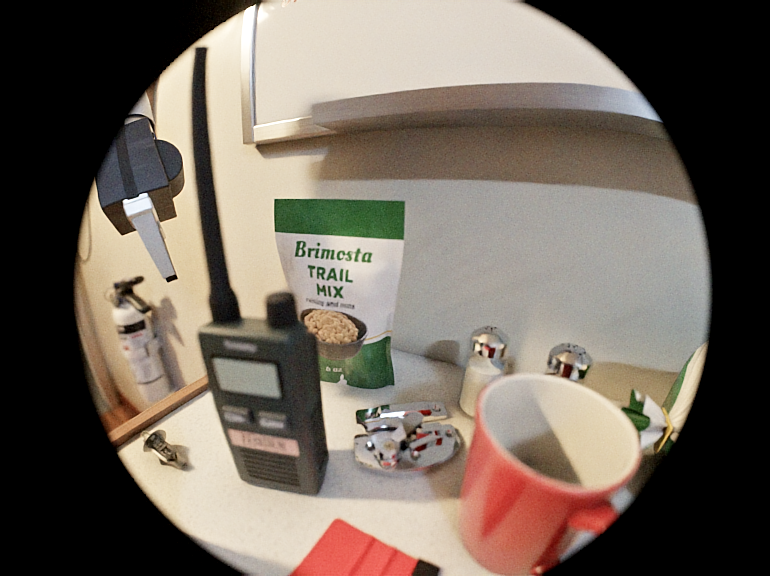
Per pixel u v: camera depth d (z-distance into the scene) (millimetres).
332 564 136
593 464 139
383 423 233
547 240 257
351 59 263
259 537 147
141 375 621
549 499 95
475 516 130
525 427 172
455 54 226
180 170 230
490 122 229
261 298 447
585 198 232
